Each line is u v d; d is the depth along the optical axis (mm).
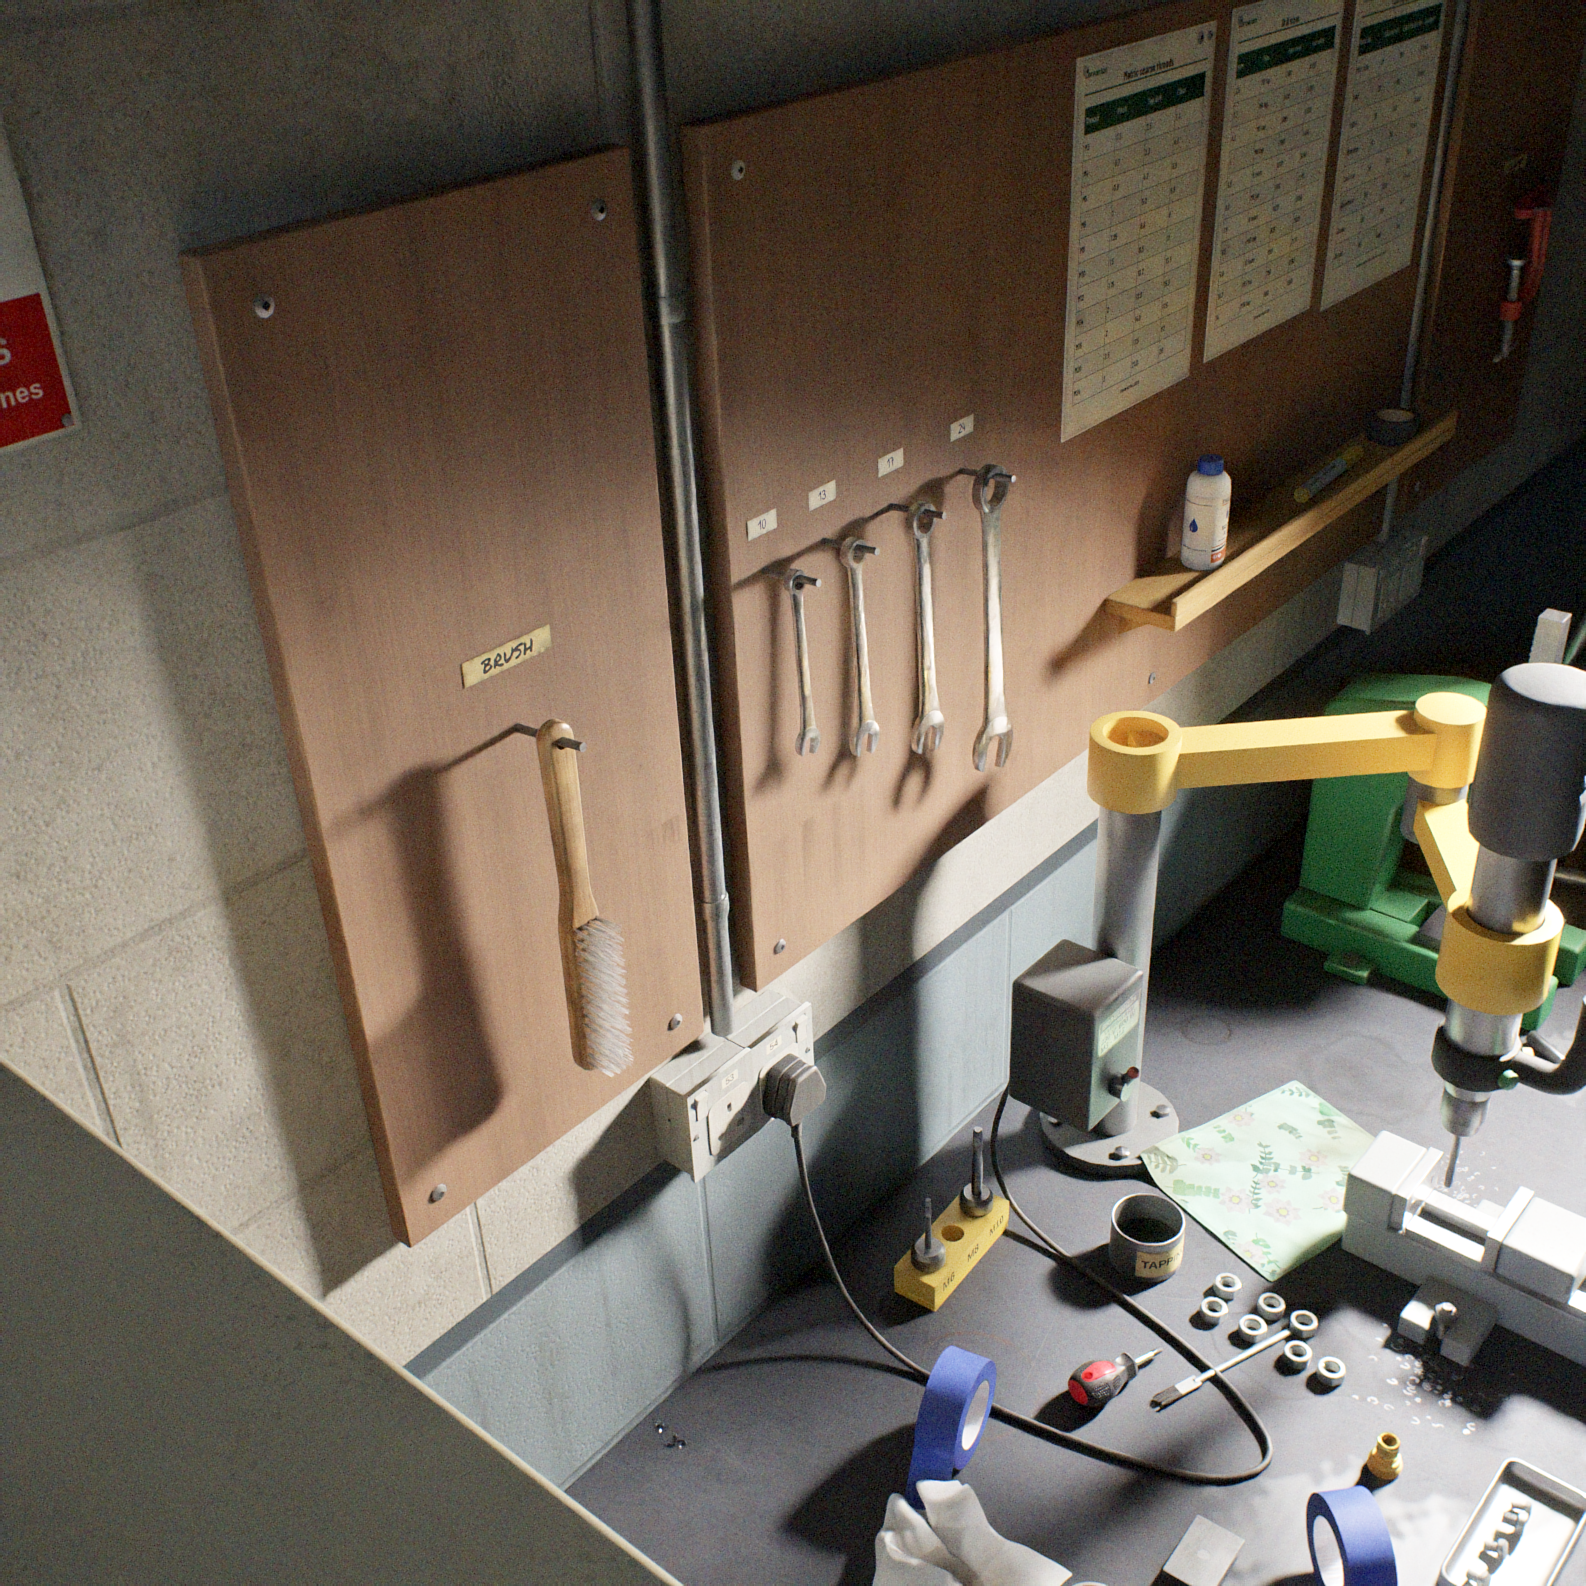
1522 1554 1353
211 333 850
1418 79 1788
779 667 1280
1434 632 2455
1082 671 1640
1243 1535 1381
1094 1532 1389
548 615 1083
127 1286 590
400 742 1023
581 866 1116
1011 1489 1426
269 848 1006
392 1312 1215
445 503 992
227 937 1003
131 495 870
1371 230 1817
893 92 1175
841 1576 1366
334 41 877
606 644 1131
